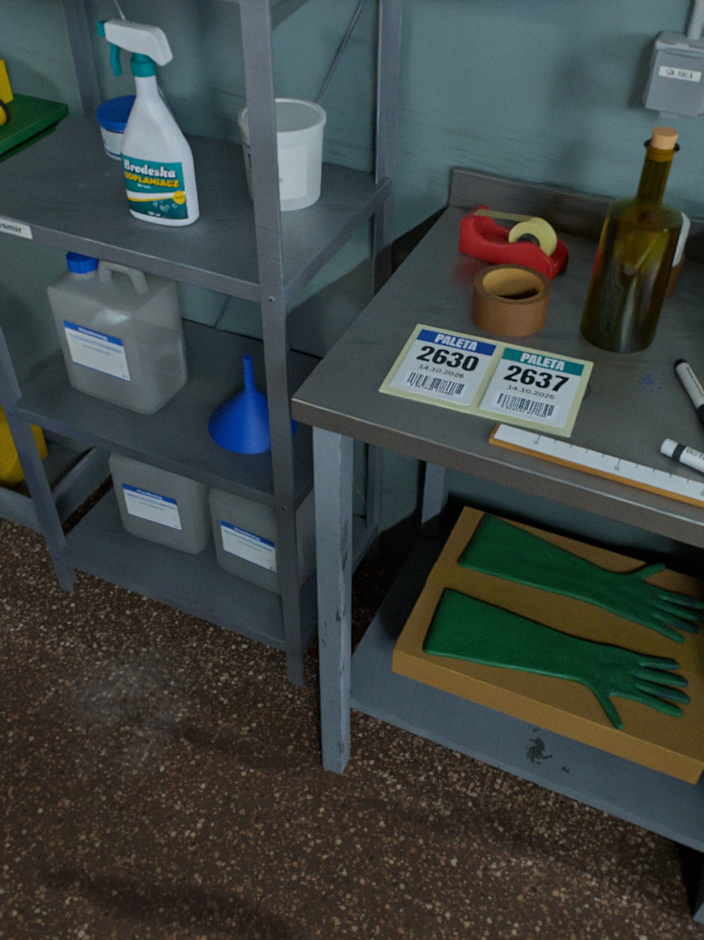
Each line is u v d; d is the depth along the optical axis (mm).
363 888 1568
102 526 2010
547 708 1434
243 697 1839
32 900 1548
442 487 1791
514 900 1555
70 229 1346
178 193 1316
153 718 1802
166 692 1845
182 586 1890
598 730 1416
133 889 1563
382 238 1557
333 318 1733
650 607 1556
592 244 1369
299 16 1391
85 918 1527
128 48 1208
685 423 1071
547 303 1189
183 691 1847
